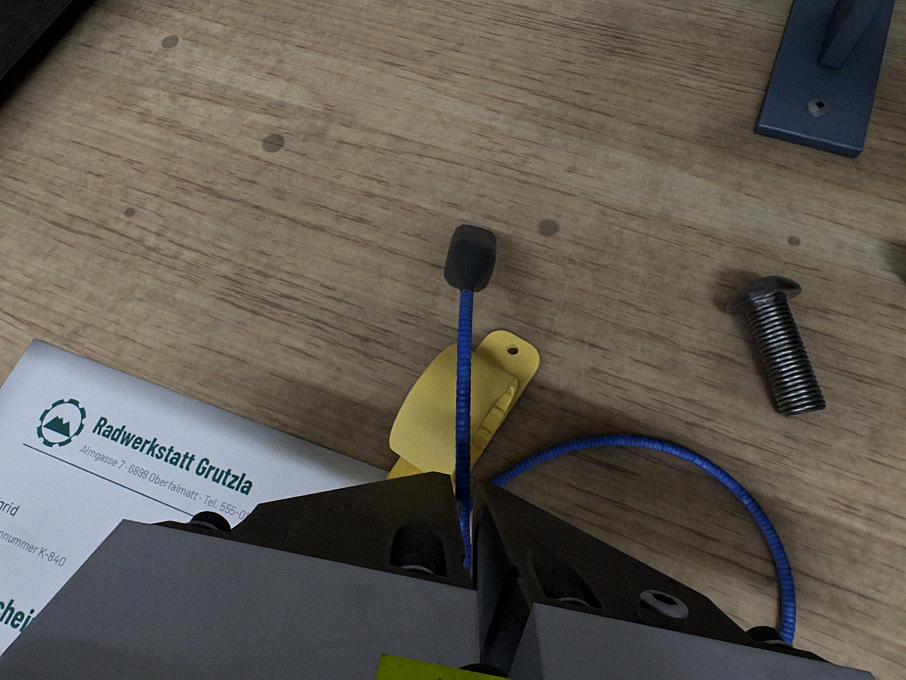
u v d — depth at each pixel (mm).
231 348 196
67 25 267
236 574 62
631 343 186
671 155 213
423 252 205
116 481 181
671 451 169
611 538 164
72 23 267
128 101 245
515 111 226
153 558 62
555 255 200
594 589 80
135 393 192
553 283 196
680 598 84
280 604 60
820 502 163
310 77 242
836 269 190
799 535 160
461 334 130
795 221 198
